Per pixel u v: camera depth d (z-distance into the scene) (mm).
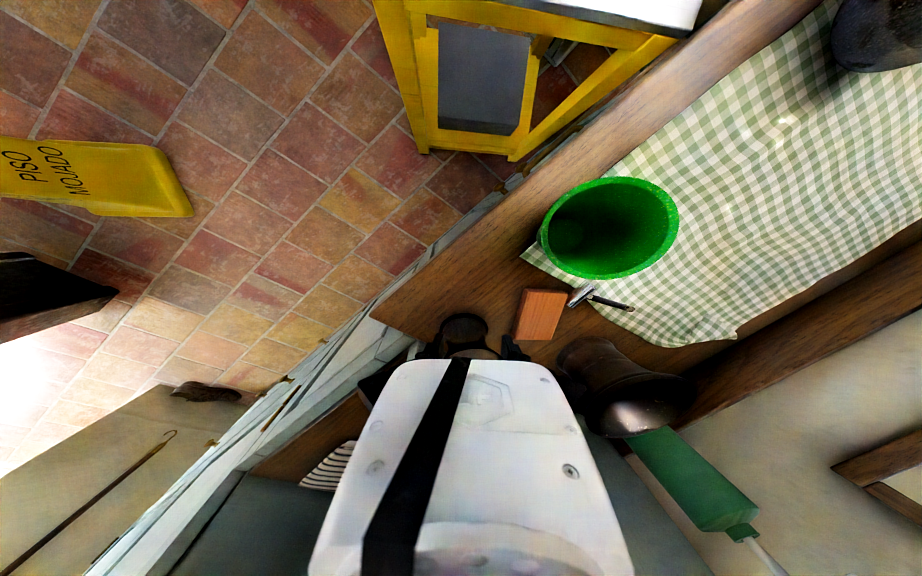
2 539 712
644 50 326
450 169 957
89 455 926
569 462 81
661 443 262
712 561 267
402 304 264
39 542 720
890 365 285
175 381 1243
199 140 810
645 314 321
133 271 971
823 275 333
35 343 1052
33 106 722
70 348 1084
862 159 258
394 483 64
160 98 751
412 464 71
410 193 978
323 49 750
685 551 255
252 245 987
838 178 264
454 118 686
